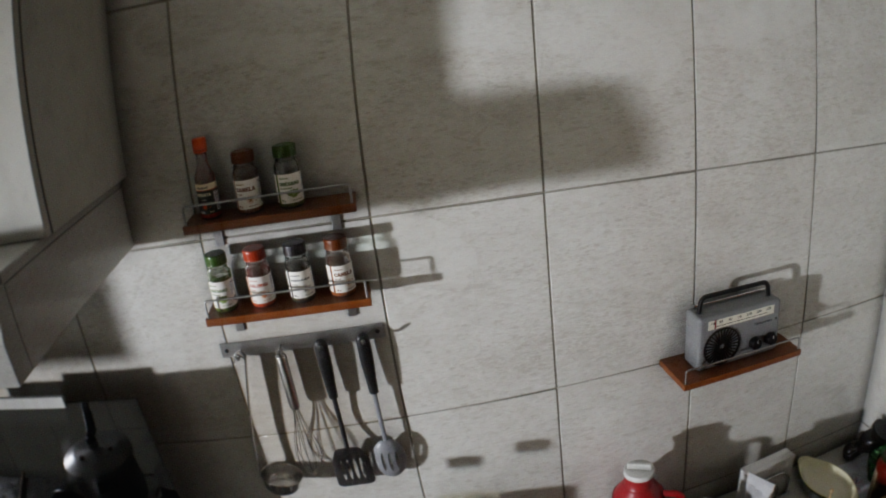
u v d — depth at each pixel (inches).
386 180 40.64
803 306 54.42
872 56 50.46
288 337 40.78
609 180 45.42
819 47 48.44
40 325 21.52
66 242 25.82
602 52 43.02
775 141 49.09
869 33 49.82
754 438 56.94
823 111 49.98
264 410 41.53
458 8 39.43
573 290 46.65
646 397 51.30
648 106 44.99
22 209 22.18
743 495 53.91
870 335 58.79
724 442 55.70
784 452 55.45
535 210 44.28
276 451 42.52
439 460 46.83
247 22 35.51
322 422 43.13
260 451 42.15
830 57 49.01
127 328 37.01
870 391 60.42
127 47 33.22
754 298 49.51
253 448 41.92
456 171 41.93
